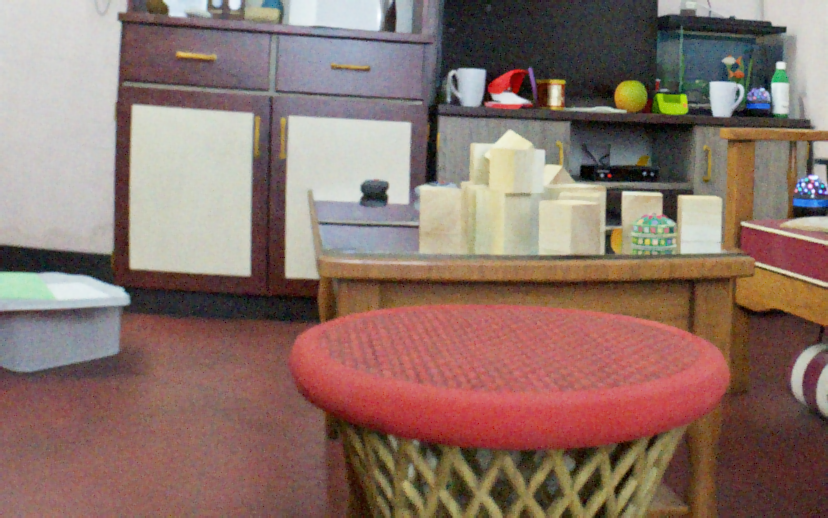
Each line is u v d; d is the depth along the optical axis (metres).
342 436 0.762
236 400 1.894
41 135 2.794
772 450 1.862
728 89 3.314
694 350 0.863
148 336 2.305
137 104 2.577
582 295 1.142
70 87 2.848
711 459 1.177
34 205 2.764
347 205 1.559
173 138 2.609
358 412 0.680
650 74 3.413
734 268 1.178
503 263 1.076
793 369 2.125
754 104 3.347
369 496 0.772
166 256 2.570
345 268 1.009
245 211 2.673
